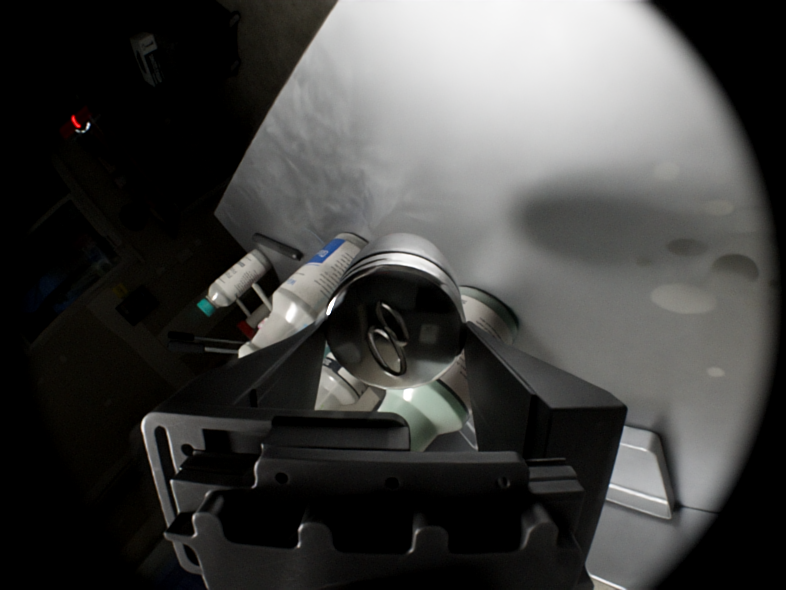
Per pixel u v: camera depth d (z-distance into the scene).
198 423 0.069
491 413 0.113
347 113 0.283
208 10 1.366
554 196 0.221
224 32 1.424
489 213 0.266
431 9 0.182
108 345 2.041
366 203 0.357
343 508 0.060
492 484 0.059
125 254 2.205
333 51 0.245
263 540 0.057
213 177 2.457
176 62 1.350
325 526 0.054
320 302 0.365
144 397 2.155
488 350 0.117
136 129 2.017
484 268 0.314
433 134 0.246
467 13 0.172
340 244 0.403
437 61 0.204
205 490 0.060
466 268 0.330
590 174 0.195
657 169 0.168
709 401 0.246
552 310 0.296
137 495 1.545
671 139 0.154
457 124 0.228
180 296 2.316
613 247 0.218
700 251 0.181
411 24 0.196
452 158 0.251
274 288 2.712
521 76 0.181
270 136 0.379
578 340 0.301
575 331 0.296
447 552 0.055
